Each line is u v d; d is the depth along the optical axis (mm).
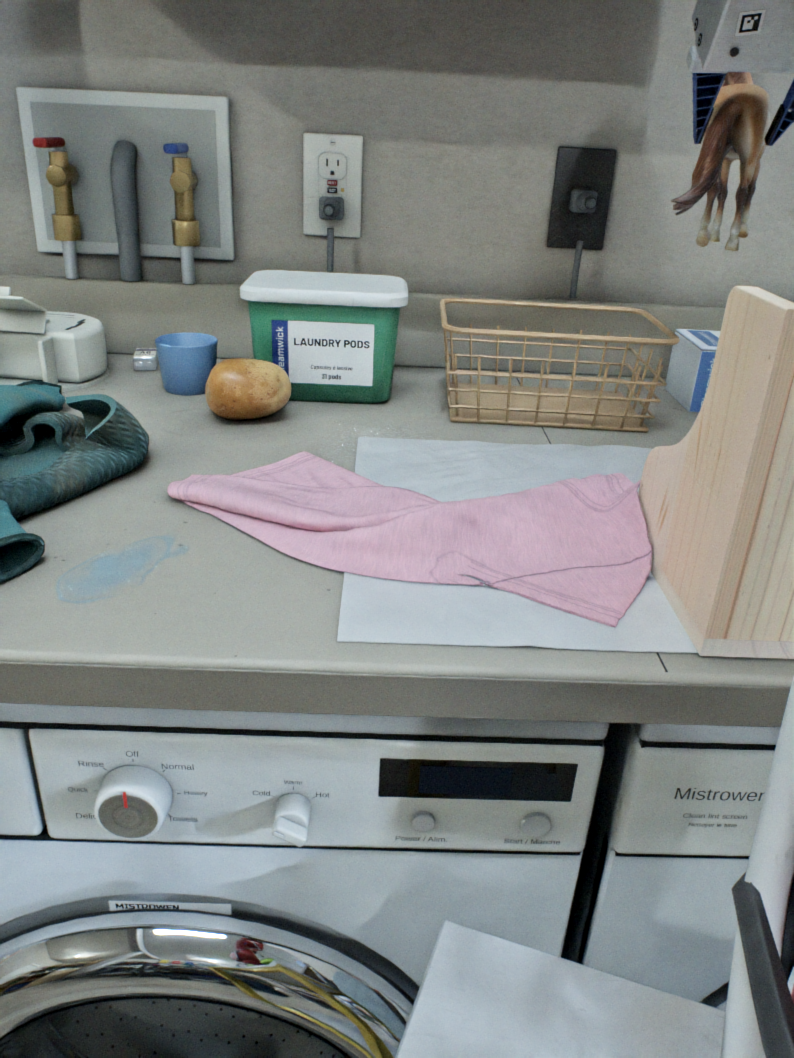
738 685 464
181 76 924
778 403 409
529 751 537
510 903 606
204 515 617
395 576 541
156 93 922
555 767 542
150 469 693
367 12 899
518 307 1000
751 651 476
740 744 540
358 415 849
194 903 602
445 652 471
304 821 537
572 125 951
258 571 545
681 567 511
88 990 572
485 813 560
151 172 956
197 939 577
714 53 561
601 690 463
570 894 603
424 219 995
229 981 573
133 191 941
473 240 1007
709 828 569
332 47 913
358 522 571
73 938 580
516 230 1002
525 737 535
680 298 1041
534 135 955
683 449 516
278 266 1018
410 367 1031
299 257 1013
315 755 536
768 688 464
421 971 639
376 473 705
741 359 436
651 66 925
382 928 617
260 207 987
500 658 468
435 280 1027
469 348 1022
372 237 1004
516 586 534
